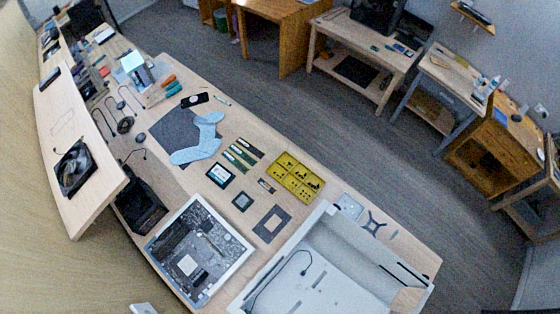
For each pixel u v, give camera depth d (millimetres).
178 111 976
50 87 597
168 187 820
